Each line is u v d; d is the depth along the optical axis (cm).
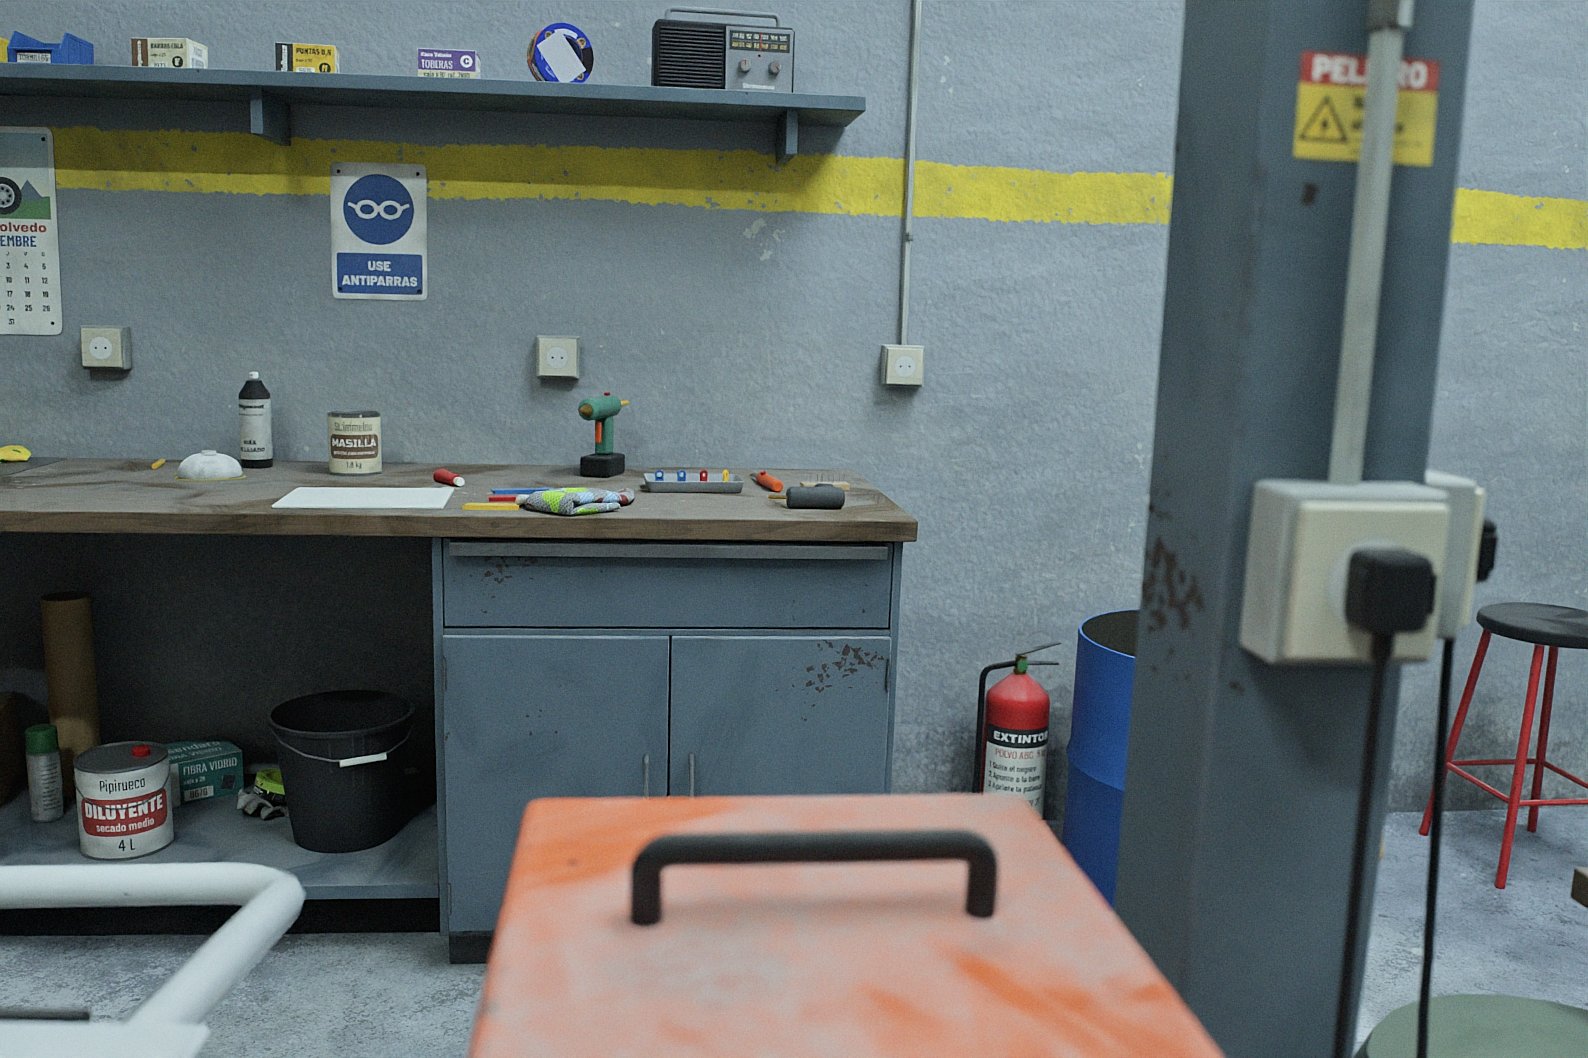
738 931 58.9
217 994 81.0
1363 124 66.7
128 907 264.9
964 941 58.6
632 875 58.7
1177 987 76.6
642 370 297.3
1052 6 293.1
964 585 314.9
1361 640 67.8
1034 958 57.2
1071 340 307.2
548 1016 51.3
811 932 59.0
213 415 288.4
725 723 239.2
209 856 254.6
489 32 280.8
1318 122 67.7
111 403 285.5
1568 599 334.0
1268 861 75.1
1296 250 68.8
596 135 287.1
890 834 59.9
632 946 57.2
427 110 282.2
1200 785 74.1
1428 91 68.1
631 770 238.8
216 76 252.2
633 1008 52.1
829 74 290.3
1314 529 66.4
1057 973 55.9
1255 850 74.8
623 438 299.5
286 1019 226.4
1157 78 298.6
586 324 294.1
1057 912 61.7
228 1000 231.7
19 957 242.9
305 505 228.3
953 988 54.4
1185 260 76.9
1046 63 295.2
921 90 293.2
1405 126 68.3
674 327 296.4
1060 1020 52.1
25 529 218.2
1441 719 80.8
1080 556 316.9
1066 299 305.3
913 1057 49.3
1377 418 71.0
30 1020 64.5
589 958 56.0
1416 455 71.7
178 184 279.1
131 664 296.0
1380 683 66.2
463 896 239.5
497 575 231.5
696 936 58.3
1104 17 294.8
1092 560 317.4
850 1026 51.3
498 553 228.3
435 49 264.1
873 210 296.7
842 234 296.9
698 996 53.2
